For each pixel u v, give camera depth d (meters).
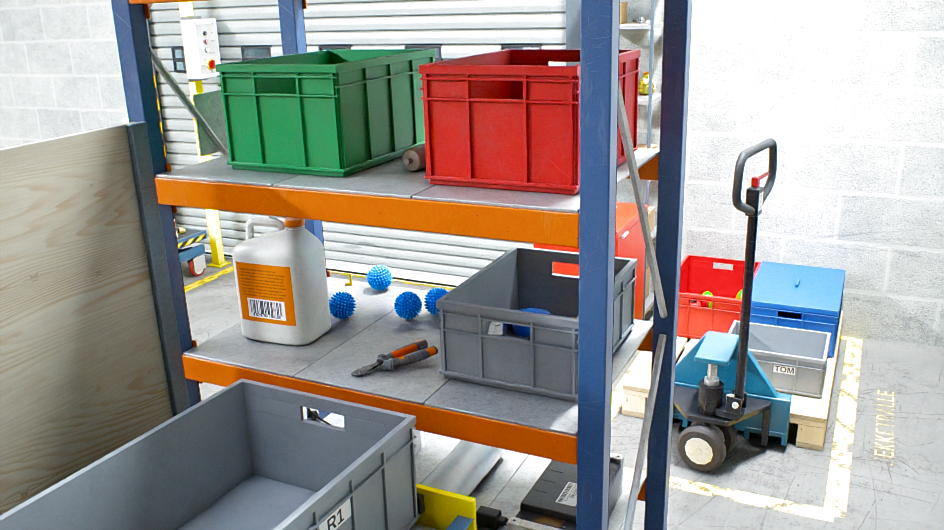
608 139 1.286
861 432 3.294
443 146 1.526
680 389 3.241
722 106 4.126
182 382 1.769
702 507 2.860
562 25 4.292
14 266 1.397
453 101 1.490
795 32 3.878
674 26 1.701
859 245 4.036
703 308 3.808
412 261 5.153
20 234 1.401
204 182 1.683
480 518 1.887
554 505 1.785
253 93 1.672
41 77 6.209
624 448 3.249
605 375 1.413
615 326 1.784
